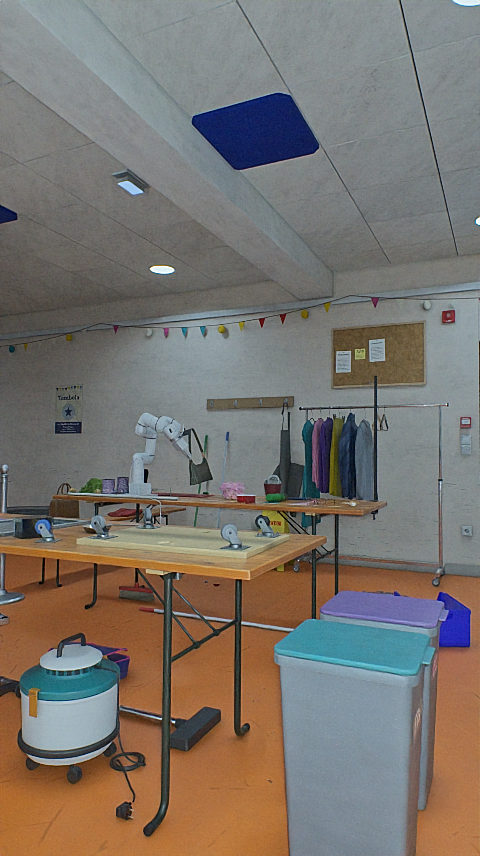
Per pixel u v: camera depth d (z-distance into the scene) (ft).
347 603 6.164
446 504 16.779
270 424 19.244
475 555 16.391
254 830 5.214
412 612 5.832
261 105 9.581
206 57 8.565
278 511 11.800
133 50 8.431
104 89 8.067
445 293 17.037
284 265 15.479
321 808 4.578
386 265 17.815
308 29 7.984
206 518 20.124
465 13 7.670
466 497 16.556
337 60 8.604
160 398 21.145
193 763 6.334
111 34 8.065
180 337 20.888
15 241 16.095
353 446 16.977
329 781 4.549
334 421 16.691
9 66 7.605
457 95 9.412
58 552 5.628
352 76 8.964
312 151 11.016
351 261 17.497
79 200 13.448
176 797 5.704
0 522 7.661
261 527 6.364
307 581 15.533
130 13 7.723
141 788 5.852
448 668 9.246
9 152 11.327
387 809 4.357
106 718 6.161
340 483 17.007
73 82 7.921
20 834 5.130
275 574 16.407
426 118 10.170
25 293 21.336
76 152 11.304
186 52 8.463
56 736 5.873
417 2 7.491
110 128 9.033
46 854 4.877
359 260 17.401
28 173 12.171
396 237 15.545
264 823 5.314
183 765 6.292
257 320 19.608
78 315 22.963
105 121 8.844
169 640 5.426
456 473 16.698
